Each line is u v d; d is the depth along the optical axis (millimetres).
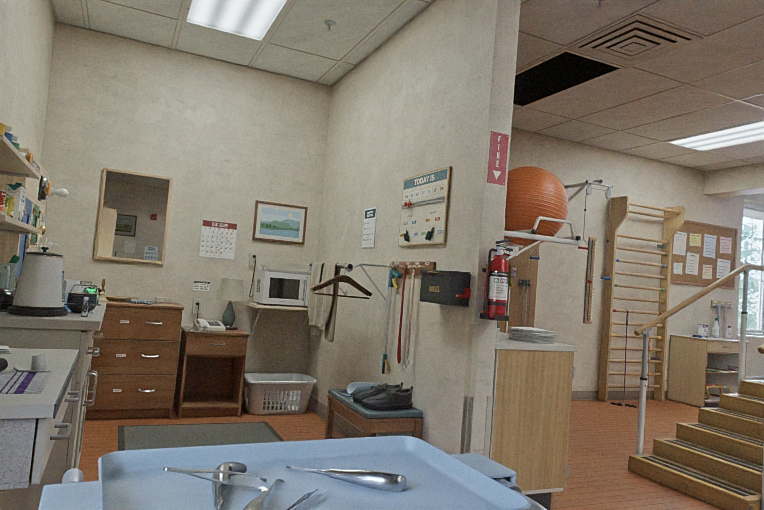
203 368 4656
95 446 3454
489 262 2749
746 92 4589
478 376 2811
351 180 4528
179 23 4142
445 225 3115
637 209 6801
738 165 6879
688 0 3290
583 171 6459
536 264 6142
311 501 673
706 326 7123
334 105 5095
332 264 3839
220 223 4785
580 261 6425
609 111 5296
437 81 3384
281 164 5013
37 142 4030
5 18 2741
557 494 3270
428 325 3204
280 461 821
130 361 4078
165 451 762
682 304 4104
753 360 7645
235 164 4847
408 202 3509
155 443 3587
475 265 2838
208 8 3866
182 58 4682
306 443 849
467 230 2934
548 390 3003
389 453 901
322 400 4647
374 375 3788
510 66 2914
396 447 914
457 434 2841
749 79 4331
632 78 4480
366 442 892
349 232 4458
